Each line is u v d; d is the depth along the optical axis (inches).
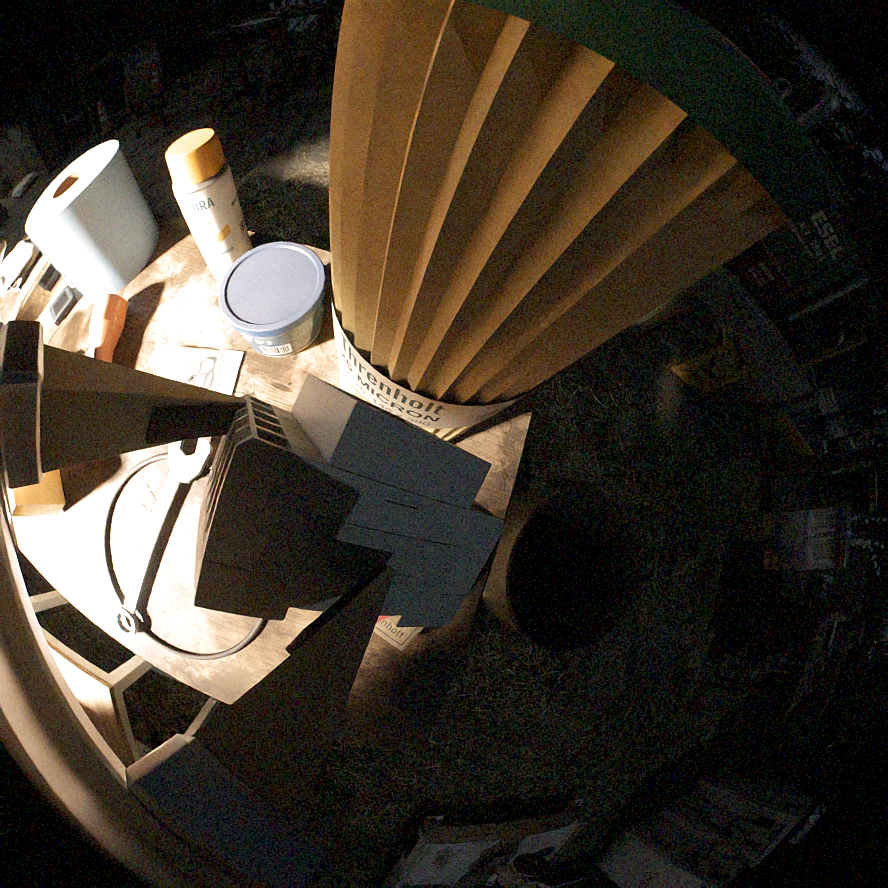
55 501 8.45
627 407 60.93
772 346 52.98
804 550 55.58
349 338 6.68
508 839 30.55
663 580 56.62
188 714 30.72
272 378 13.75
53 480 8.75
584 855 36.32
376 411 2.83
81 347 10.85
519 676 46.04
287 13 27.84
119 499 10.69
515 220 2.22
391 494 3.16
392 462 3.07
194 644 10.48
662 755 49.24
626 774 45.99
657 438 62.08
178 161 6.36
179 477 11.39
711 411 68.09
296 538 2.72
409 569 3.57
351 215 3.40
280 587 2.74
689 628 56.88
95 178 5.62
